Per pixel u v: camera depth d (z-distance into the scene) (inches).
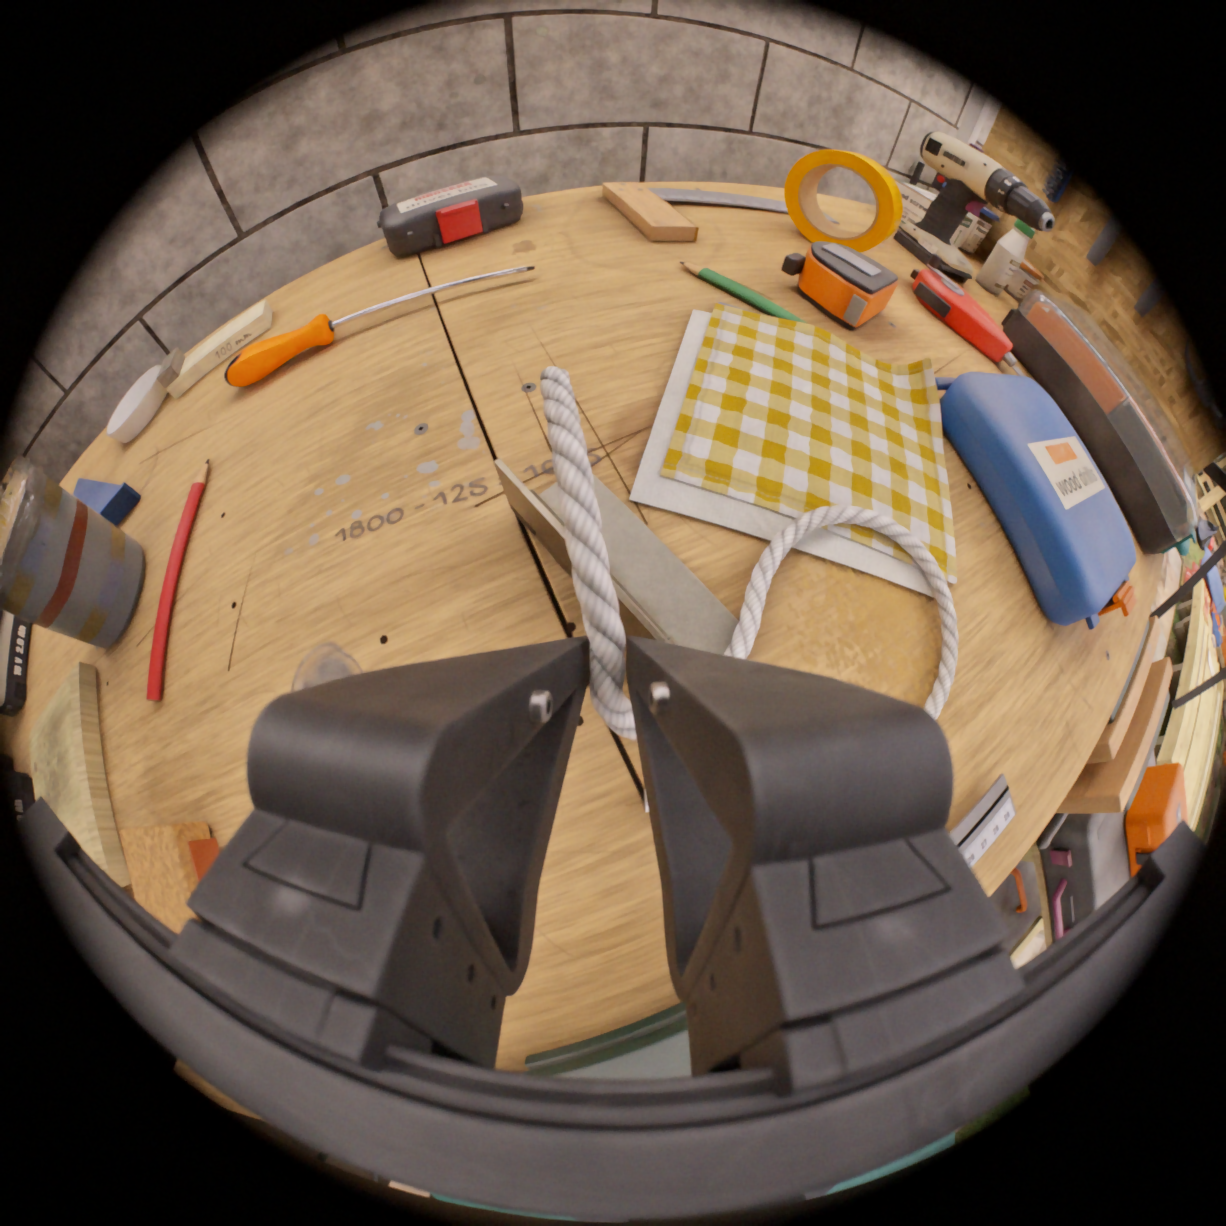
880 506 6.93
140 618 5.92
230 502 6.88
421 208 8.79
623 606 4.82
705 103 13.82
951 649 5.88
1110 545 5.48
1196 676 29.41
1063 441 6.42
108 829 3.95
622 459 7.19
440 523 6.71
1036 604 6.64
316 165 10.11
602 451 7.24
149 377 8.13
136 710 5.25
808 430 7.42
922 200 11.57
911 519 6.89
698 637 6.07
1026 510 6.24
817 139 16.85
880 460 7.30
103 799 4.20
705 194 11.94
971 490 7.49
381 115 9.23
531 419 7.46
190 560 6.41
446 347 8.23
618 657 3.62
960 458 7.79
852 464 7.21
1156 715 5.71
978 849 4.71
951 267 11.44
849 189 22.03
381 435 7.35
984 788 5.43
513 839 2.29
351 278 9.86
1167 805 9.24
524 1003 4.38
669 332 8.47
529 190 18.11
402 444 7.26
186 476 7.18
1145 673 6.17
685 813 2.46
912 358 8.99
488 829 2.33
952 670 5.74
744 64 10.46
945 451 7.81
